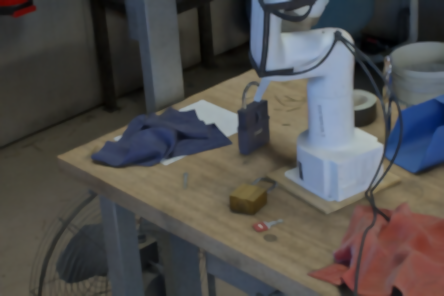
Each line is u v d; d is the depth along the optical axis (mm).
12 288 3329
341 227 1883
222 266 2004
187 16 4599
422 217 1890
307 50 1869
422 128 2120
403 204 1892
